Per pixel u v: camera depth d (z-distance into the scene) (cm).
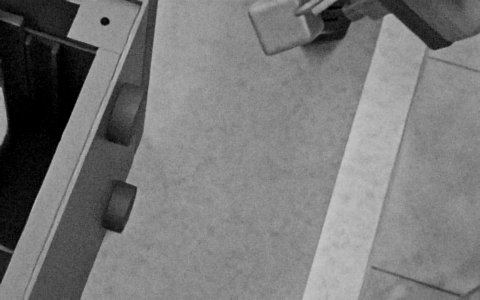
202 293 66.0
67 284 57.5
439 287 154.5
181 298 65.9
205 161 69.1
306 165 69.0
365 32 72.5
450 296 154.1
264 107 70.5
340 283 66.5
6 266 55.7
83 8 52.1
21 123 67.1
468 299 129.1
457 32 55.1
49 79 62.1
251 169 68.9
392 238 157.1
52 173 49.0
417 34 58.6
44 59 60.1
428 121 163.8
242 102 70.6
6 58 59.9
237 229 67.5
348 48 72.0
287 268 66.6
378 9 62.8
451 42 57.1
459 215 158.4
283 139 69.7
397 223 157.9
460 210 158.7
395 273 155.2
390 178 69.0
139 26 51.6
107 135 52.6
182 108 70.4
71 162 49.2
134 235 67.3
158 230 67.4
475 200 159.3
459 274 155.2
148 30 55.2
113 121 52.0
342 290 66.3
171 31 72.5
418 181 160.3
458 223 158.0
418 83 71.4
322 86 71.0
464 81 166.2
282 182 68.6
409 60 72.0
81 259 59.8
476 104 164.8
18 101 64.4
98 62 51.1
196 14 72.9
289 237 67.3
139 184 68.5
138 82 58.3
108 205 63.2
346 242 67.4
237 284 66.2
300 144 69.6
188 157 69.2
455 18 54.5
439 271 155.4
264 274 66.4
